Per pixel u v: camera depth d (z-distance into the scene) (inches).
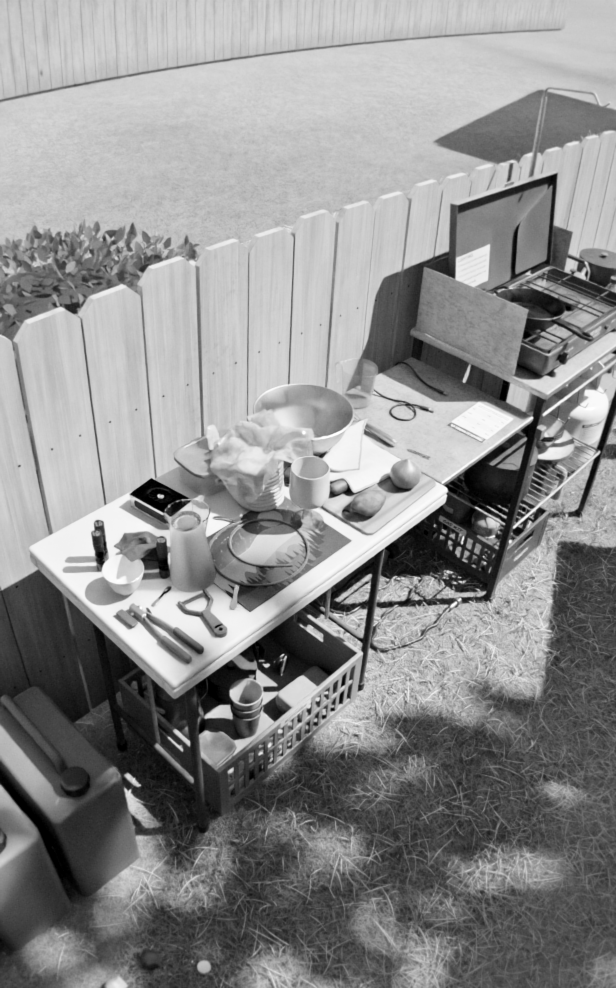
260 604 60.69
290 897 71.74
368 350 91.70
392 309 91.25
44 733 67.27
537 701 90.02
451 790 81.29
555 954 67.24
